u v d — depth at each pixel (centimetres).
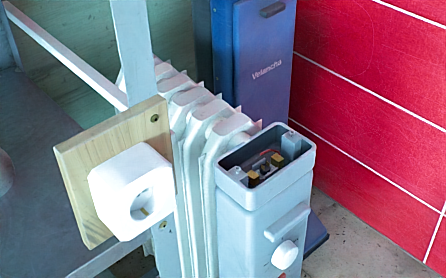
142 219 51.5
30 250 60.3
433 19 92.4
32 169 70.6
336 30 111.2
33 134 76.3
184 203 89.7
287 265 78.3
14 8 81.9
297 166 68.9
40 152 73.2
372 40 105.0
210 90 103.5
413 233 121.3
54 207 65.3
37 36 75.5
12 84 86.3
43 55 94.7
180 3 111.1
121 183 47.9
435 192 110.4
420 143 107.5
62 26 94.5
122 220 49.2
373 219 130.1
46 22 92.0
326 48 115.9
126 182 48.0
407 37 98.3
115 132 49.3
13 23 87.9
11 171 68.4
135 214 51.9
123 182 48.0
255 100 101.2
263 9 89.0
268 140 75.1
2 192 66.9
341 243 128.5
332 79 118.9
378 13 100.9
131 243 62.6
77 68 68.6
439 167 106.5
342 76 116.1
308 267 123.4
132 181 48.1
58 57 72.5
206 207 78.4
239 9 85.5
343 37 110.6
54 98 100.8
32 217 64.1
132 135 51.1
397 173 116.5
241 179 66.3
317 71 121.5
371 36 104.7
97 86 65.8
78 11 95.3
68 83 101.4
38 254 59.9
